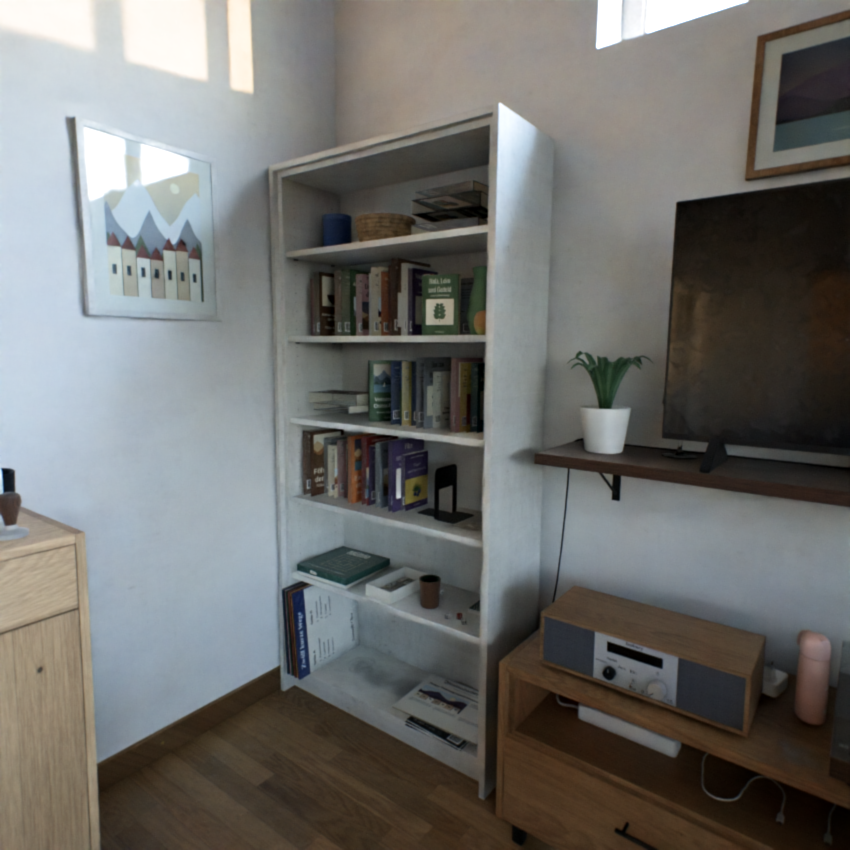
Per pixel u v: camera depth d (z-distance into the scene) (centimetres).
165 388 179.5
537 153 165.5
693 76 151.4
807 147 137.4
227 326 194.8
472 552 201.2
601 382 153.5
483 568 163.1
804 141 137.6
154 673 184.4
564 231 175.2
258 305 203.9
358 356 224.6
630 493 170.5
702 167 151.9
